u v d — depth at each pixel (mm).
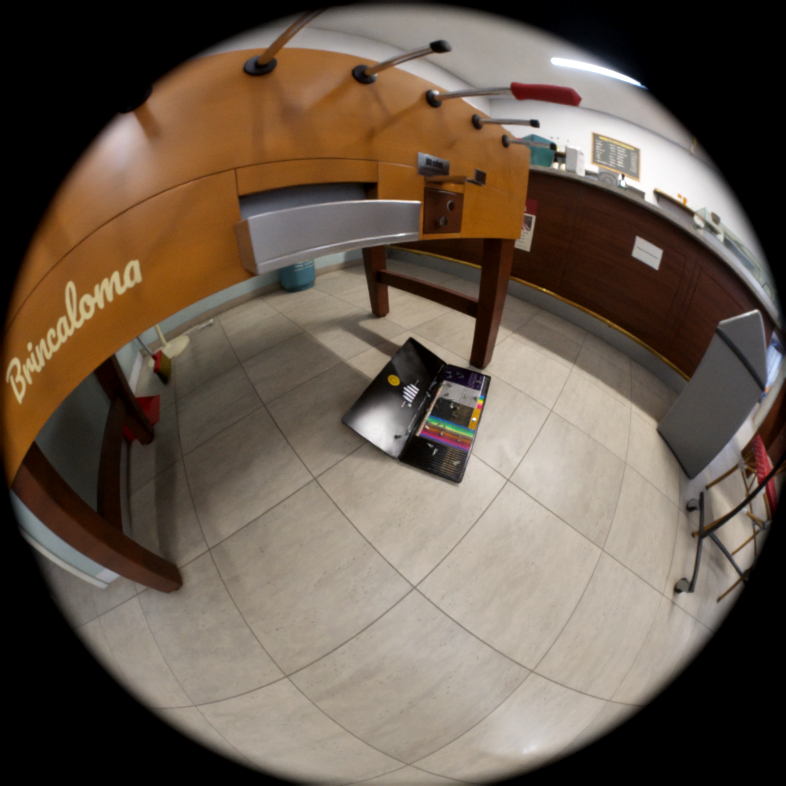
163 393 911
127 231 91
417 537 538
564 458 681
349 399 883
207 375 1004
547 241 1283
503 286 738
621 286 1030
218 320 1495
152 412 807
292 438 752
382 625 379
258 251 168
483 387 921
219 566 430
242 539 499
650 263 766
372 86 133
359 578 462
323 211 185
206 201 142
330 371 1002
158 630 209
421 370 949
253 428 777
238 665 237
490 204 447
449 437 752
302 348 1137
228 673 207
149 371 1068
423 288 1000
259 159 148
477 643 331
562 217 1090
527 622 348
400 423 778
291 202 231
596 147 1135
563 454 693
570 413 826
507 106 1475
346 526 557
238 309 1609
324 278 2001
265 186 176
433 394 891
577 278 1267
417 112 198
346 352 1103
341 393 906
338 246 221
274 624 351
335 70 89
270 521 549
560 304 1478
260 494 603
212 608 337
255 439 743
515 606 386
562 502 572
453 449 718
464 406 851
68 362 85
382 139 213
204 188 130
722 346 289
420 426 790
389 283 1135
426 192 322
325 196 255
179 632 241
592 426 773
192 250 164
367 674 283
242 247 187
